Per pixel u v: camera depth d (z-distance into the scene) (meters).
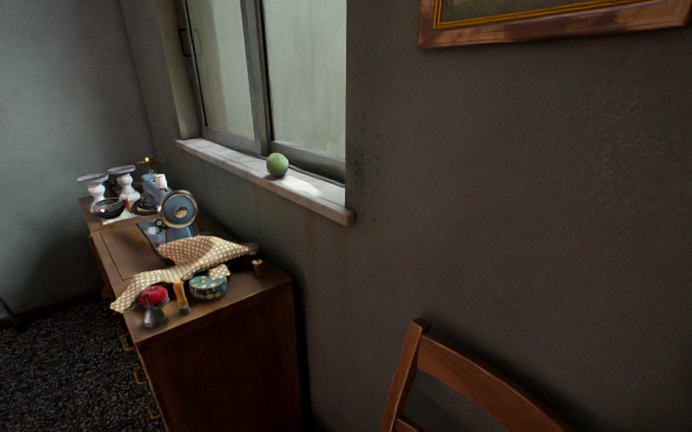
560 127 0.433
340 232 0.879
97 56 1.907
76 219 2.136
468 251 0.595
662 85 0.355
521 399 0.531
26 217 1.987
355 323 0.951
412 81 0.581
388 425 0.751
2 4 1.644
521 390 0.539
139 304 0.961
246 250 1.070
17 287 2.088
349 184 0.794
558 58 0.414
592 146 0.413
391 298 0.797
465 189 0.564
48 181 1.985
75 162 2.026
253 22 1.108
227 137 1.500
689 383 0.411
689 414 0.420
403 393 0.710
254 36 1.126
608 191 0.414
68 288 2.253
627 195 0.401
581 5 0.379
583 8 0.376
